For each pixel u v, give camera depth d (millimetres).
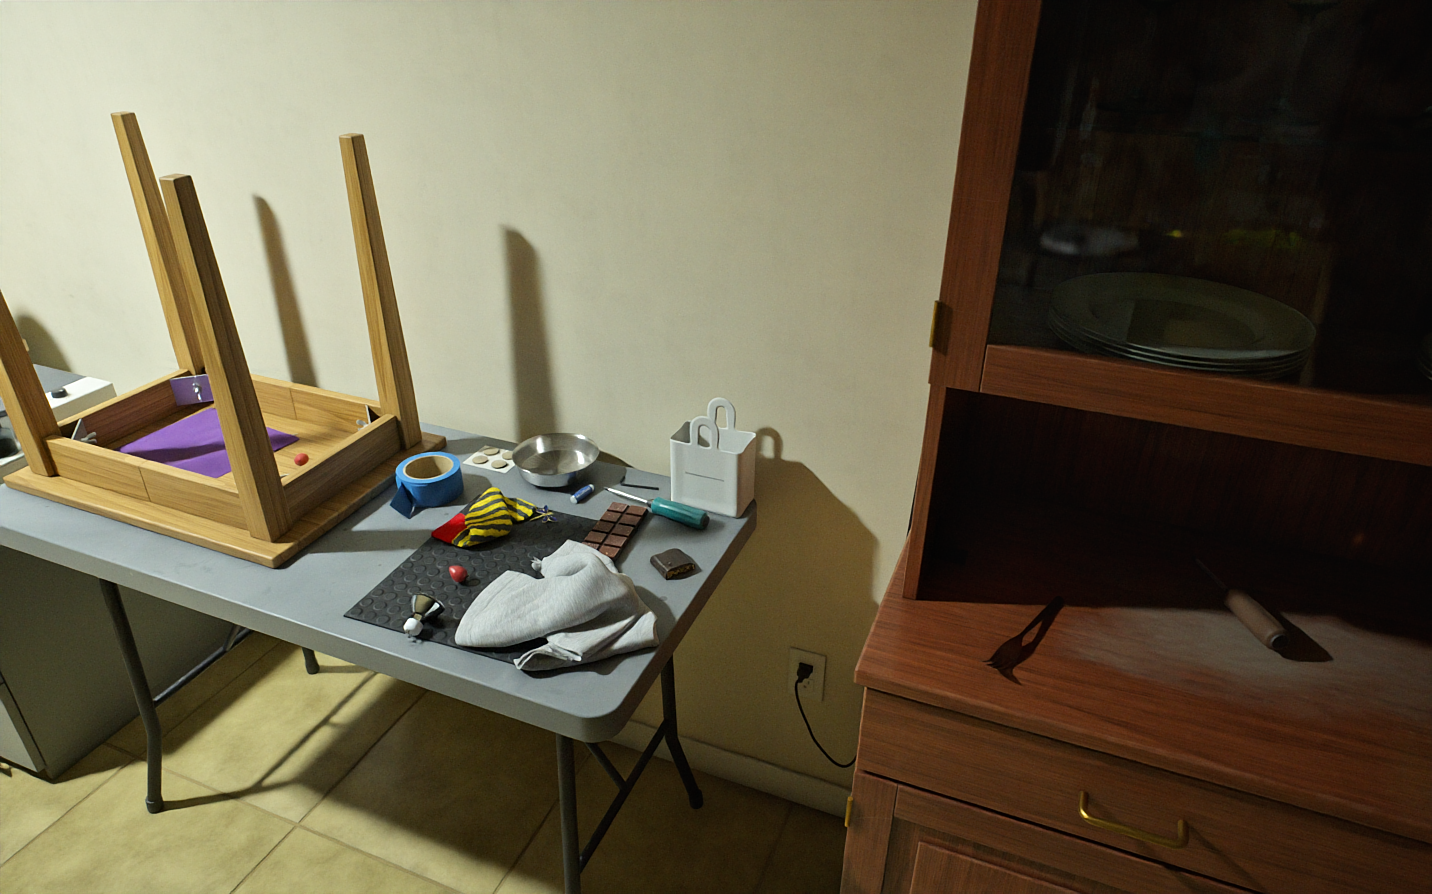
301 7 1493
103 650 1967
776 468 1542
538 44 1364
